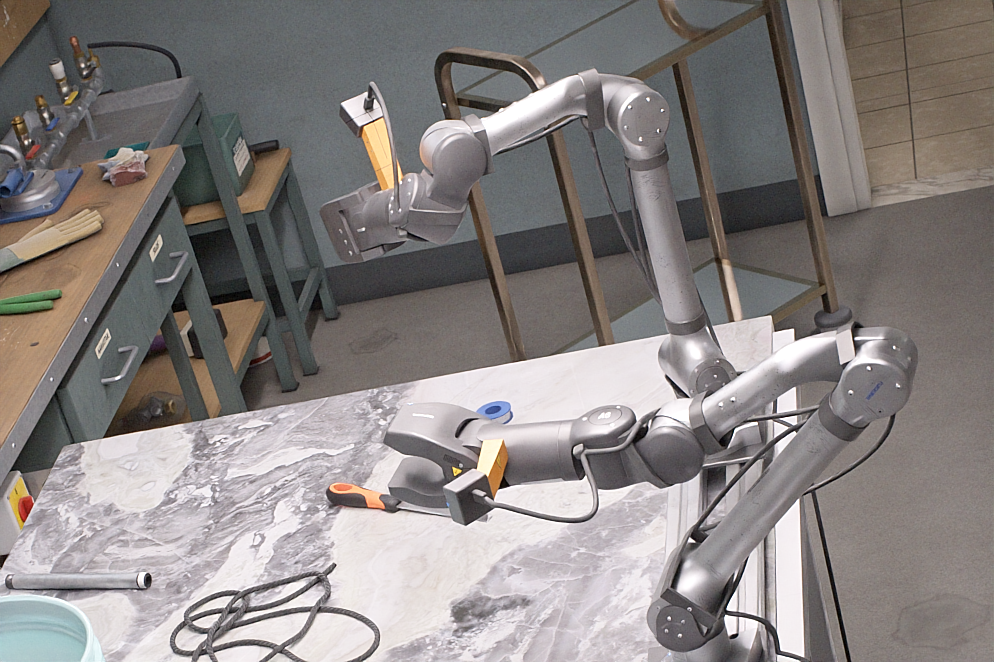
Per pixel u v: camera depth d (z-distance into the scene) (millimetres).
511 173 5839
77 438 4052
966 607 4202
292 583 3112
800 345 2342
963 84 6250
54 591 3271
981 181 5707
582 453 2441
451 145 2749
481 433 2510
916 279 5353
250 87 5822
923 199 5707
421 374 5621
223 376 4864
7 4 5474
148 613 3146
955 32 6584
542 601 2907
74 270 4233
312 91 5804
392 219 2801
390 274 6033
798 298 4998
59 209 4536
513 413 3361
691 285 2926
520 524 3084
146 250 4471
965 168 5795
